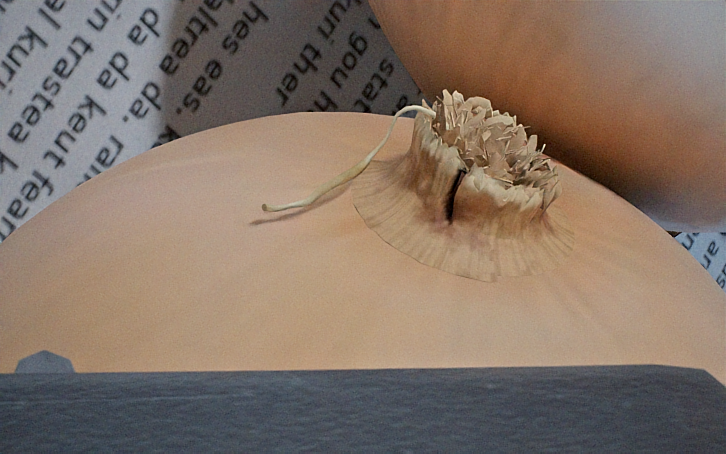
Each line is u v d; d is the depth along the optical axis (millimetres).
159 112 203
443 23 174
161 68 202
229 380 60
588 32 162
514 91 174
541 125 176
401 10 180
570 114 172
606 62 164
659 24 159
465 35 173
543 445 55
